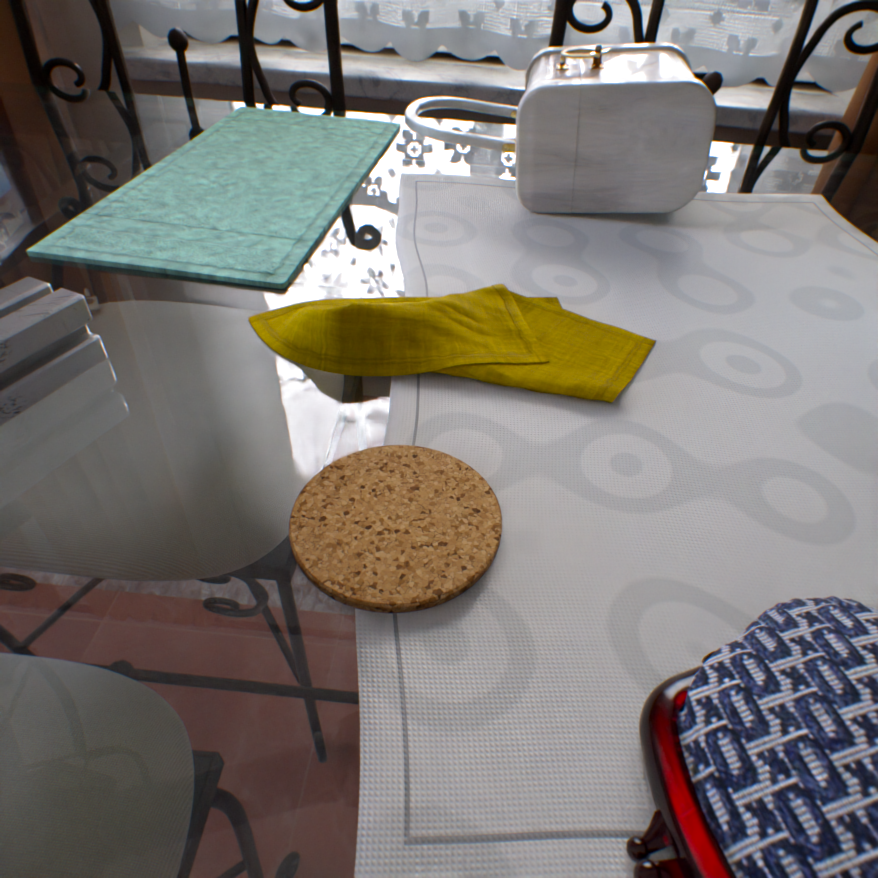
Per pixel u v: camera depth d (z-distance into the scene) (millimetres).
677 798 178
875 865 148
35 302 307
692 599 246
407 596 232
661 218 527
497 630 232
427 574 239
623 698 215
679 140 467
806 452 315
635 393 344
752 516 281
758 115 900
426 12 866
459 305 369
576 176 495
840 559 265
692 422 328
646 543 266
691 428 325
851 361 380
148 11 909
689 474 299
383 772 193
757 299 431
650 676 221
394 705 209
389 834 181
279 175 544
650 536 269
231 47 997
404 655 222
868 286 455
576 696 215
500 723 206
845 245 506
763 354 380
